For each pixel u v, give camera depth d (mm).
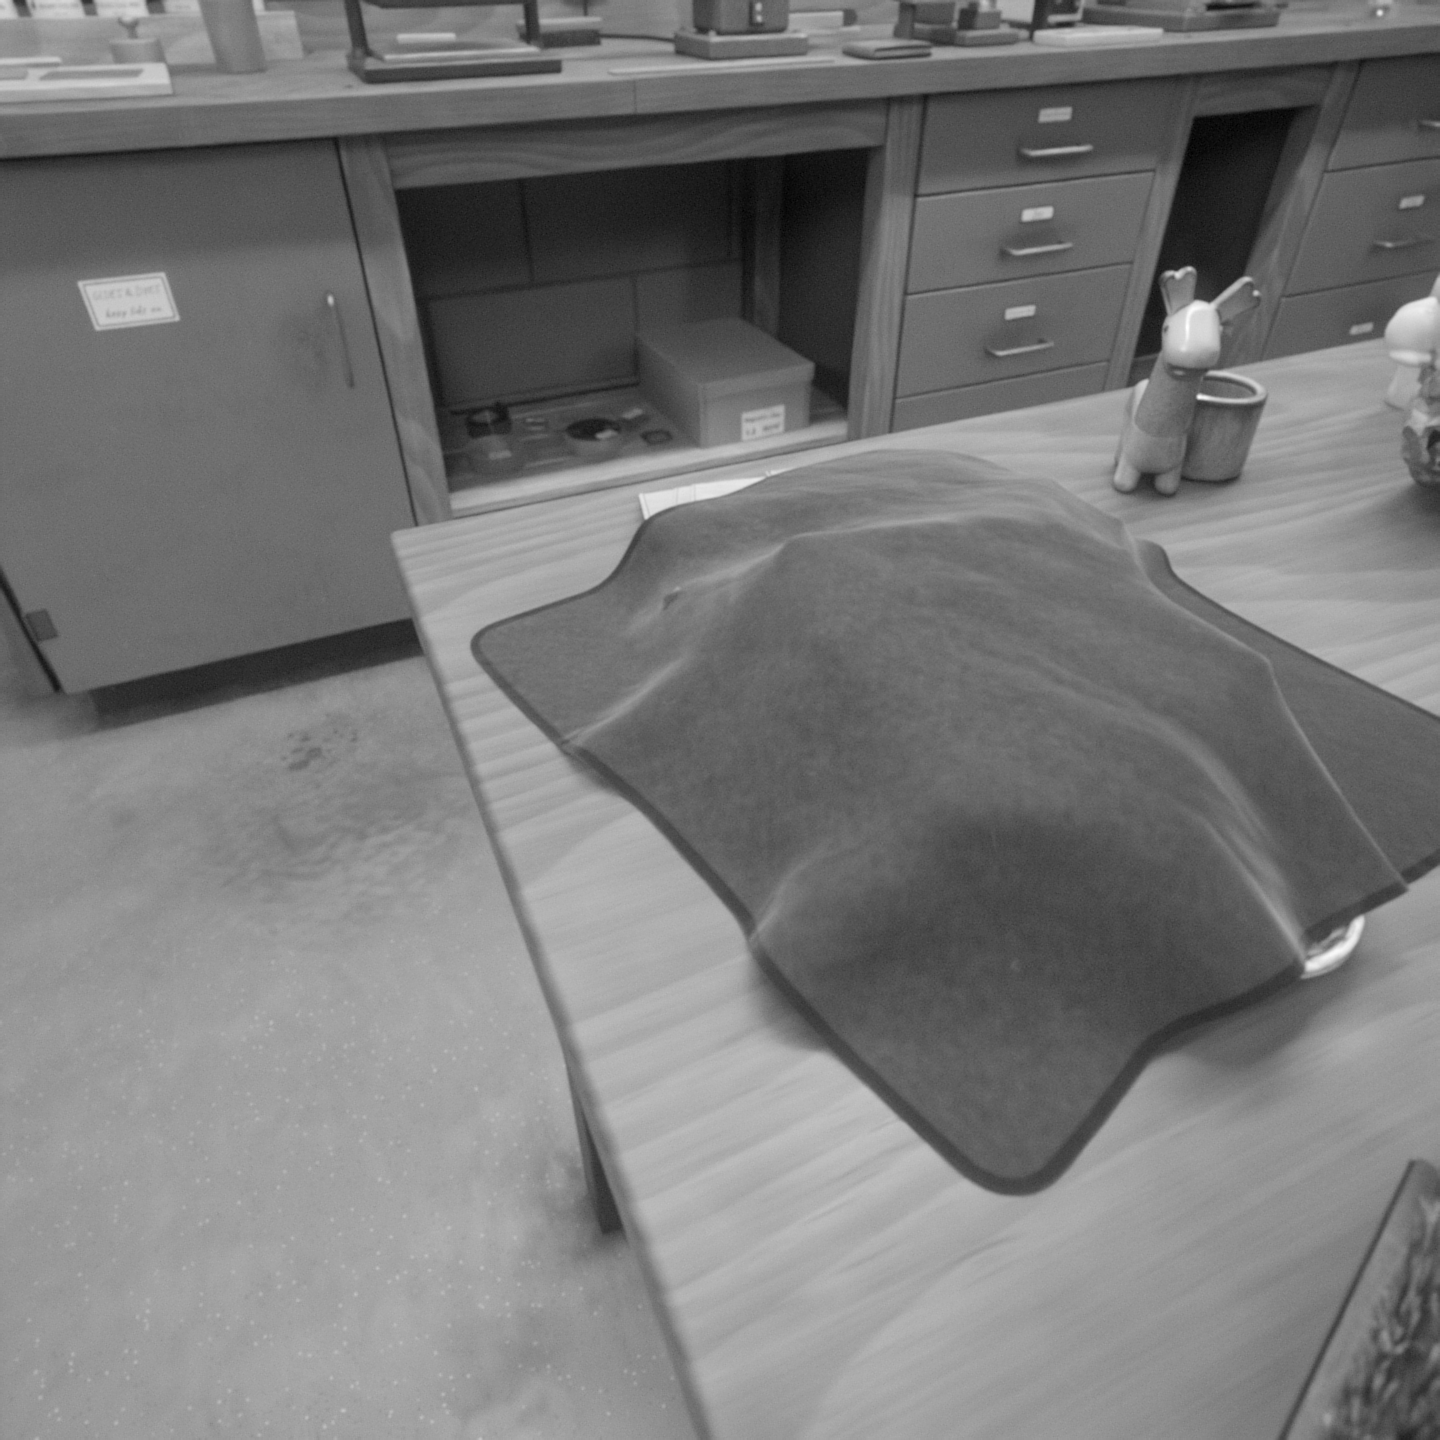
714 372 1847
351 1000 1219
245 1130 1088
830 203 1902
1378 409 723
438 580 544
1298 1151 289
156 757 1579
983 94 1598
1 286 1233
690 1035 321
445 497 1625
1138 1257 266
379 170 1327
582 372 2206
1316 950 320
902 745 342
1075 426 703
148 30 1457
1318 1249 268
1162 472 607
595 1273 970
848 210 1851
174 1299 956
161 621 1547
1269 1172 284
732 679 407
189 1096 1121
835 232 1912
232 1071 1144
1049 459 660
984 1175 283
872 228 1686
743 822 374
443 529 590
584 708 452
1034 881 313
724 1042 319
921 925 317
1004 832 312
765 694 388
